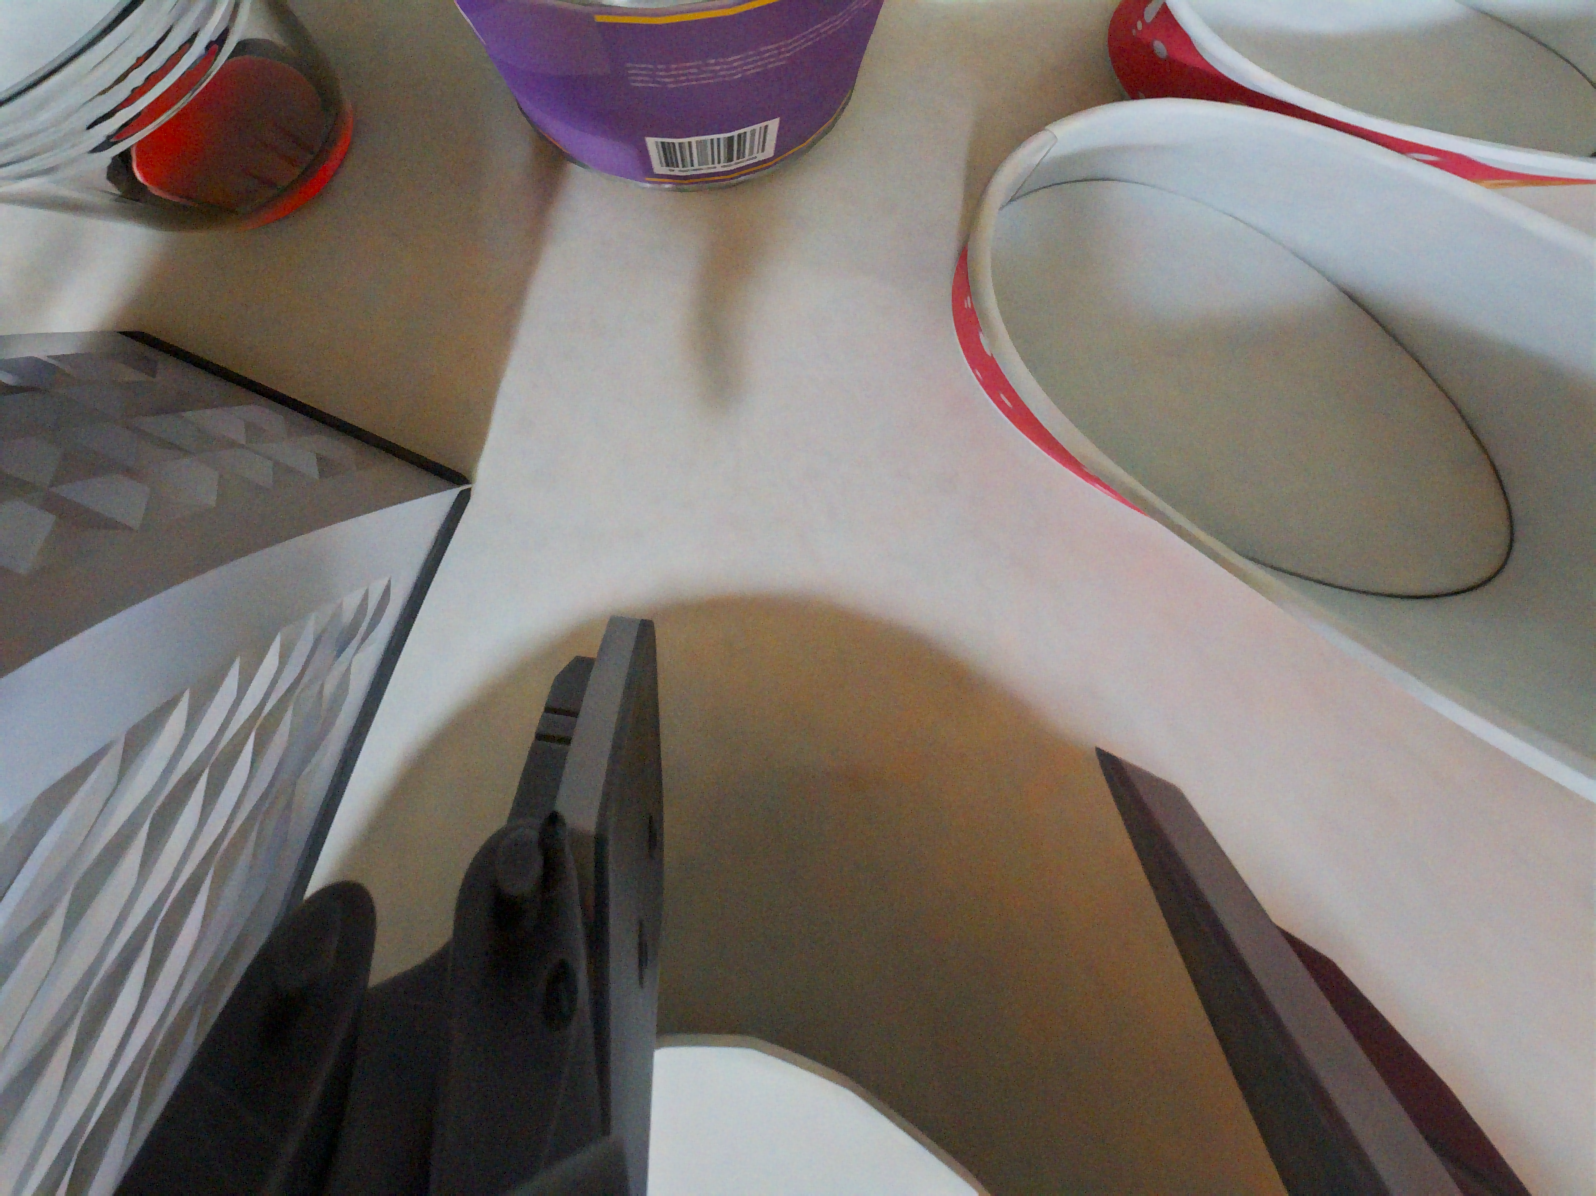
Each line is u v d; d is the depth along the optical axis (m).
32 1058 0.120
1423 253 0.170
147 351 0.205
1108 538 0.175
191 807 0.128
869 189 0.219
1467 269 0.167
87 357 0.177
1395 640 0.146
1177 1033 0.157
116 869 0.120
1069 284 0.192
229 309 0.220
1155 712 0.166
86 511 0.118
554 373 0.202
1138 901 0.160
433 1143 0.098
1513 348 0.168
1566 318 0.161
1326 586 0.165
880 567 0.175
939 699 0.166
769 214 0.218
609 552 0.180
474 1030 0.098
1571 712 0.143
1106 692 0.167
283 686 0.139
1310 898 0.160
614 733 0.120
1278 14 0.225
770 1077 0.143
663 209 0.222
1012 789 0.163
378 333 0.212
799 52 0.156
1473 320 0.171
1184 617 0.170
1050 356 0.184
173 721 0.117
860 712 0.166
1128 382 0.180
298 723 0.148
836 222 0.215
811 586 0.174
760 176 0.222
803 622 0.172
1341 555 0.167
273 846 0.153
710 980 0.159
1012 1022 0.157
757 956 0.159
